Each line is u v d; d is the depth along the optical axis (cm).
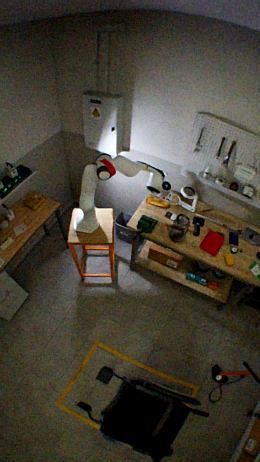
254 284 148.8
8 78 121.3
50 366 170.6
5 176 165.5
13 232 176.3
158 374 174.7
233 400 152.1
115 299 223.8
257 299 194.6
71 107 186.8
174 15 88.6
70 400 150.6
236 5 39.1
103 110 161.9
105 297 224.4
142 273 245.7
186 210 189.3
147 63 125.6
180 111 144.9
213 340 197.5
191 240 169.0
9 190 159.0
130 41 115.8
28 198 198.1
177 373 175.4
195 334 202.2
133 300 224.4
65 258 250.6
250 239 172.8
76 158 240.0
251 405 145.1
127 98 156.0
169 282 240.2
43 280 229.9
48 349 181.7
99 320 207.6
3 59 105.7
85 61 141.9
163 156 183.8
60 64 151.7
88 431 130.7
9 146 160.6
